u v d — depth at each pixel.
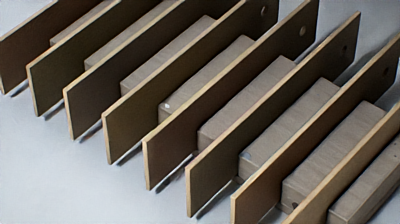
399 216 0.465
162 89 0.486
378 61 0.483
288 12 0.569
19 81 0.520
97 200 0.474
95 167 0.488
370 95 0.497
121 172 0.486
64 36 0.524
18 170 0.488
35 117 0.513
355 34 0.513
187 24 0.527
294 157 0.453
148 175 0.461
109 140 0.468
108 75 0.489
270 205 0.458
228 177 0.470
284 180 0.453
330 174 0.429
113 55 0.484
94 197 0.475
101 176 0.484
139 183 0.481
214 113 0.485
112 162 0.481
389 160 0.461
